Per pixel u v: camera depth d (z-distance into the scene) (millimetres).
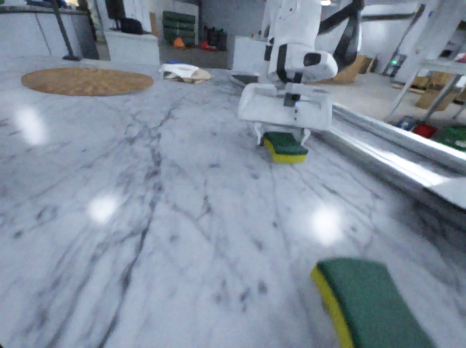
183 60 6440
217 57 8413
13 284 164
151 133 410
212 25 16120
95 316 152
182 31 10660
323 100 391
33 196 240
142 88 648
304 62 343
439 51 7060
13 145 319
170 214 241
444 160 449
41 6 1786
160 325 152
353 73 6767
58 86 558
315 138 494
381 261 223
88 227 213
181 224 231
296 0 349
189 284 178
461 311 190
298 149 371
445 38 6785
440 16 6505
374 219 278
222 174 322
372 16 10648
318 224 257
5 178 259
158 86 721
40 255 185
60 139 350
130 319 153
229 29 13399
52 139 347
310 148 442
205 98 666
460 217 286
